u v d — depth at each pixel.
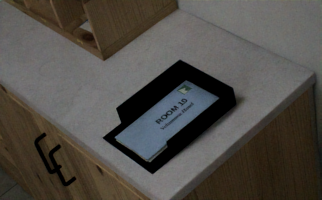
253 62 1.586
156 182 1.382
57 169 1.773
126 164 1.437
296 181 1.685
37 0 1.925
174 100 1.533
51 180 2.075
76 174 1.786
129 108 1.523
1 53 1.837
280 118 1.516
